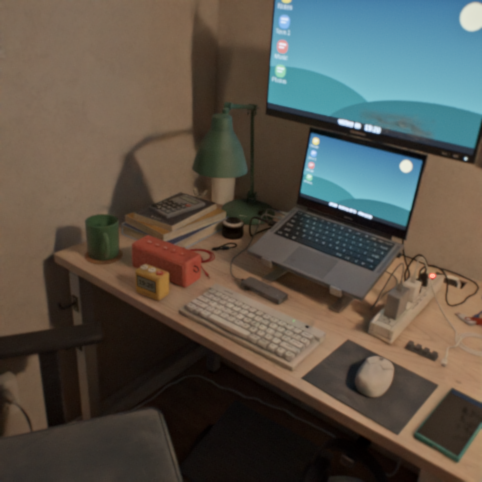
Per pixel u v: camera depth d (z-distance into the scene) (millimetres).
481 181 1342
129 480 1123
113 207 1574
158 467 1154
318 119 1303
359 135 1250
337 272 1224
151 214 1464
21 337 1170
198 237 1491
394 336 1119
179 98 1651
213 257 1414
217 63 1735
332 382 999
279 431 1707
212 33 1677
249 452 1656
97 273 1303
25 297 1425
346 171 1336
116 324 1743
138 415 1283
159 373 1994
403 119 1173
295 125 1627
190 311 1154
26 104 1257
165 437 1240
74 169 1422
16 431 1545
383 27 1136
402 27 1112
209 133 1211
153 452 1187
